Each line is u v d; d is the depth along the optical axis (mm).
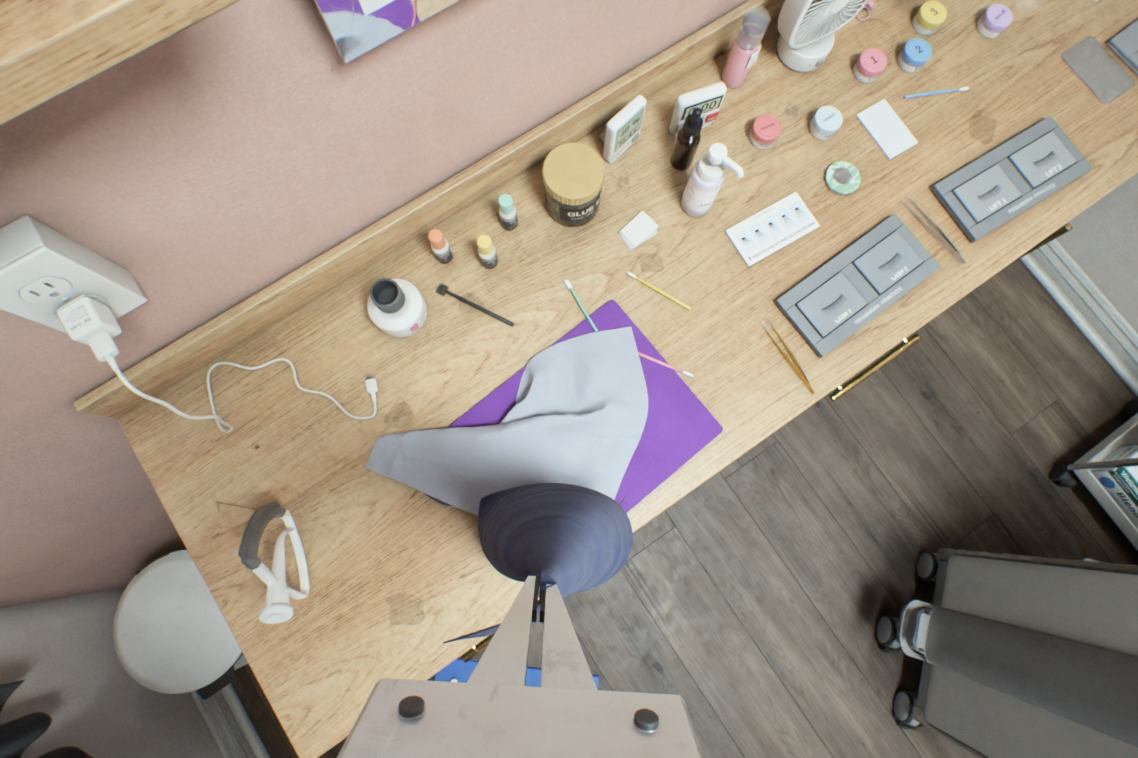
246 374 745
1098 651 845
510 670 182
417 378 749
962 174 804
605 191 802
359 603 697
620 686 1432
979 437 1564
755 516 1514
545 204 797
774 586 1483
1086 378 1600
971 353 1607
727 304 775
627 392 744
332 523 713
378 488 722
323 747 667
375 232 721
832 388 757
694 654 1449
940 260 792
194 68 437
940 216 805
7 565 921
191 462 724
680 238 791
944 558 1389
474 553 710
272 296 705
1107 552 1514
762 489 1528
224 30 426
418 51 544
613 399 736
